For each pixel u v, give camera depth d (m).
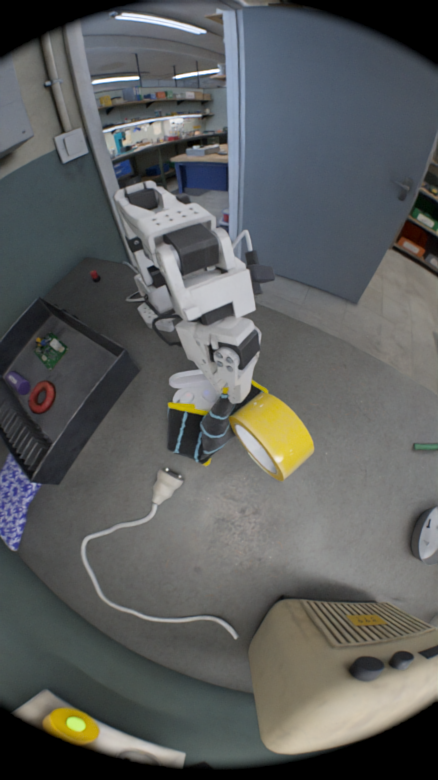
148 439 0.327
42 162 0.258
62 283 0.511
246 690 0.123
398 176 0.596
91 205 0.465
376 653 0.059
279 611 0.171
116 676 0.102
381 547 0.230
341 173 0.770
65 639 0.128
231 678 0.142
